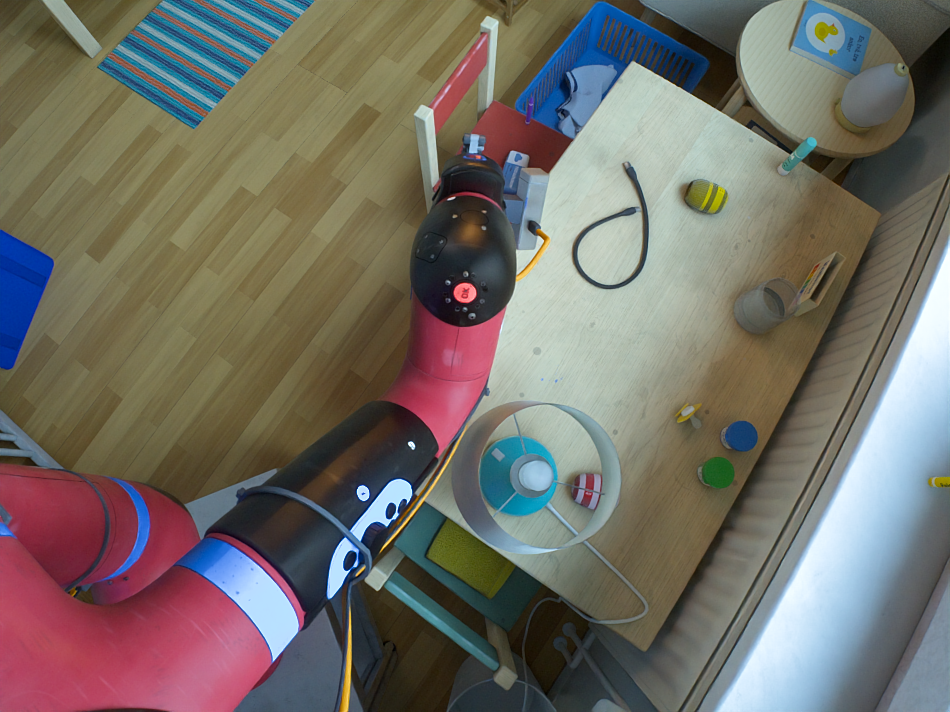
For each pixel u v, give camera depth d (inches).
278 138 61.30
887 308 31.29
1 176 60.54
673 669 29.45
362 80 62.96
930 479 20.56
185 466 53.51
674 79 60.57
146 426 54.33
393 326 56.62
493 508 32.76
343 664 14.10
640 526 32.82
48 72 63.70
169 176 60.32
